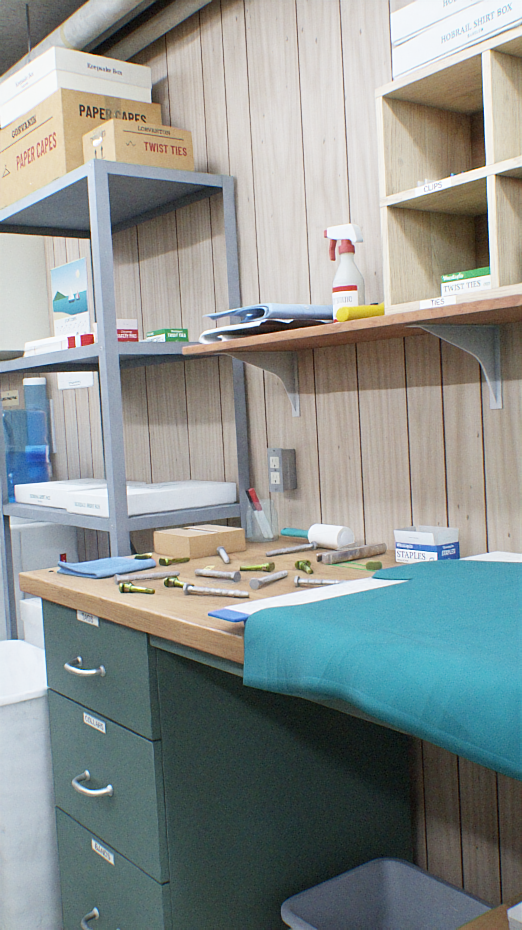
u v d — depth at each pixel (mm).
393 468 2041
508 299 1442
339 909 1744
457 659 1015
